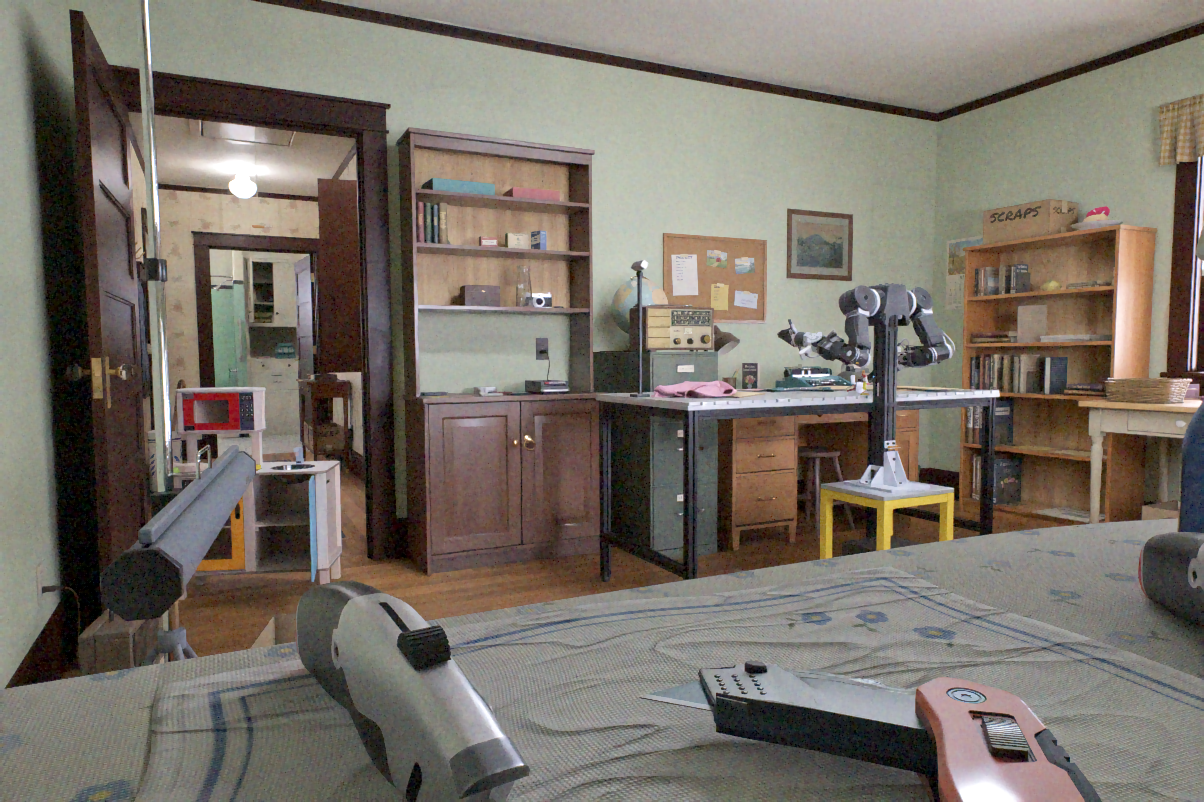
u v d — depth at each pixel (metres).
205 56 3.383
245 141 5.887
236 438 9.459
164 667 0.332
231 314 10.173
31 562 2.228
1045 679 0.314
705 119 4.503
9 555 2.002
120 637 2.037
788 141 4.771
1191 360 3.993
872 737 0.231
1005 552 0.513
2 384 1.996
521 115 4.017
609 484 3.388
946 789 0.188
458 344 3.940
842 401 3.062
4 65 2.169
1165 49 4.057
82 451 3.121
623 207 4.304
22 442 2.175
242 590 3.330
